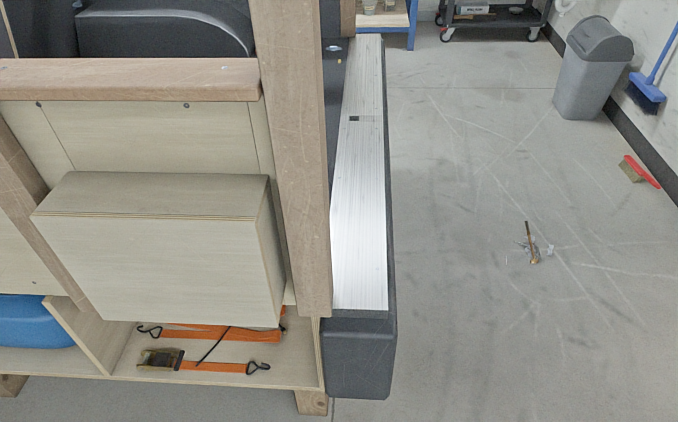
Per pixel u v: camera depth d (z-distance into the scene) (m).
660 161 2.037
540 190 2.037
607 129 2.401
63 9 1.548
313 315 0.782
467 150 2.298
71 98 0.491
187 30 1.588
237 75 0.490
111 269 0.627
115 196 0.586
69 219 0.558
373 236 0.933
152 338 1.157
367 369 0.875
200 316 0.699
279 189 0.577
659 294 1.583
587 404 1.301
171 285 0.644
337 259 0.888
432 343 1.468
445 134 2.419
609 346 1.438
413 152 2.301
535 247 1.774
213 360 1.103
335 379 0.916
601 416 1.274
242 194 0.580
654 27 2.111
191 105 0.543
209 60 0.523
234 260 0.592
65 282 0.770
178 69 0.507
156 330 1.175
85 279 0.650
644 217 1.881
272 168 0.604
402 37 3.492
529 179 2.100
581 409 1.291
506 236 1.825
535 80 2.863
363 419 1.291
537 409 1.295
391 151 2.314
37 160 0.625
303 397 1.215
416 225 1.892
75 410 1.341
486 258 1.739
